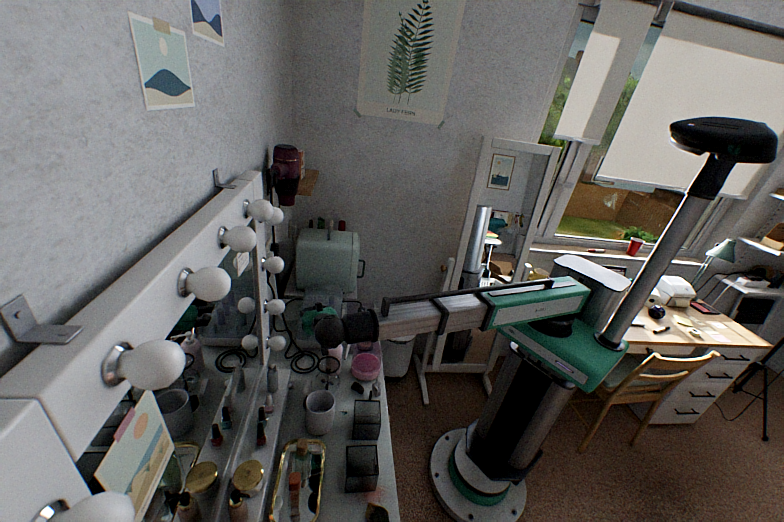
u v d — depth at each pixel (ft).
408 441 5.793
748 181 6.568
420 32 4.608
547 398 4.383
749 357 6.061
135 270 1.246
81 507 0.796
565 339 3.438
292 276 5.367
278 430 2.899
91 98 1.086
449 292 2.757
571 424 6.647
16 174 0.856
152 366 0.986
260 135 3.241
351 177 5.520
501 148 5.002
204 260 1.651
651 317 6.102
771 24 5.094
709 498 5.708
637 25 4.968
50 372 0.822
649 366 4.949
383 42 4.616
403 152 5.414
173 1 1.528
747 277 7.122
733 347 5.743
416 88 4.956
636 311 3.212
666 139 5.924
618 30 4.968
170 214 1.644
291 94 4.786
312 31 4.463
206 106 1.966
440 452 5.536
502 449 5.190
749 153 2.258
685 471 6.100
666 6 4.954
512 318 3.077
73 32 0.997
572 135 5.680
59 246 1.004
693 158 6.171
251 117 2.895
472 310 2.822
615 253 7.133
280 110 4.100
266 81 3.316
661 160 6.115
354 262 4.807
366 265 6.418
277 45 3.661
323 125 5.067
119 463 1.122
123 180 1.274
